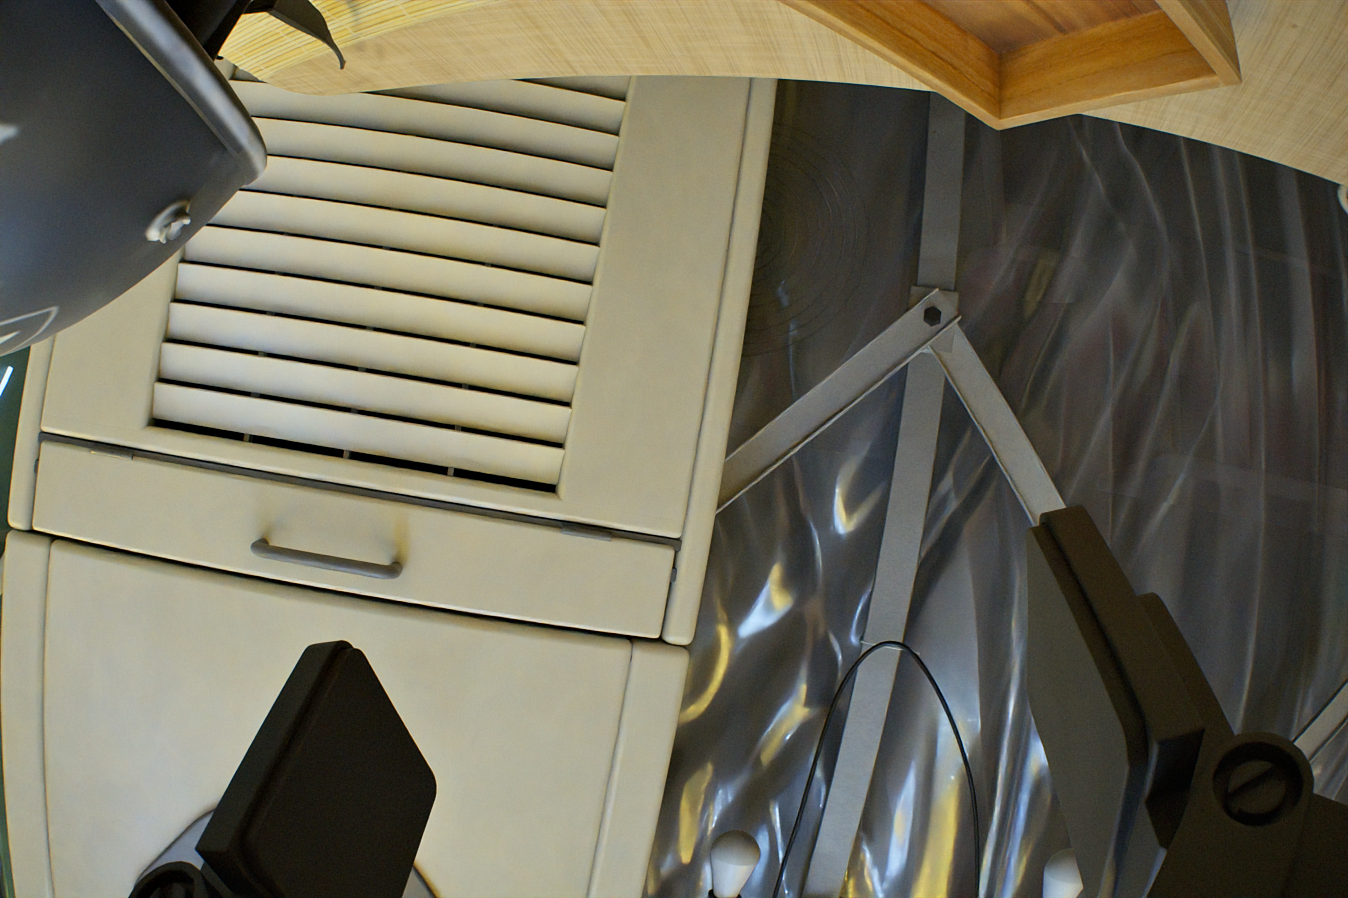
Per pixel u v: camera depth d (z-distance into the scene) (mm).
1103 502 2166
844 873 982
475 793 690
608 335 693
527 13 455
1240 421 1271
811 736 2435
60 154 145
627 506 700
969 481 2312
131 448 645
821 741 969
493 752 691
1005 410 941
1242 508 1505
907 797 2321
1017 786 2206
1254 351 1991
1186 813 54
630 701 708
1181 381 2085
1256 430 1986
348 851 100
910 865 2301
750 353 1746
